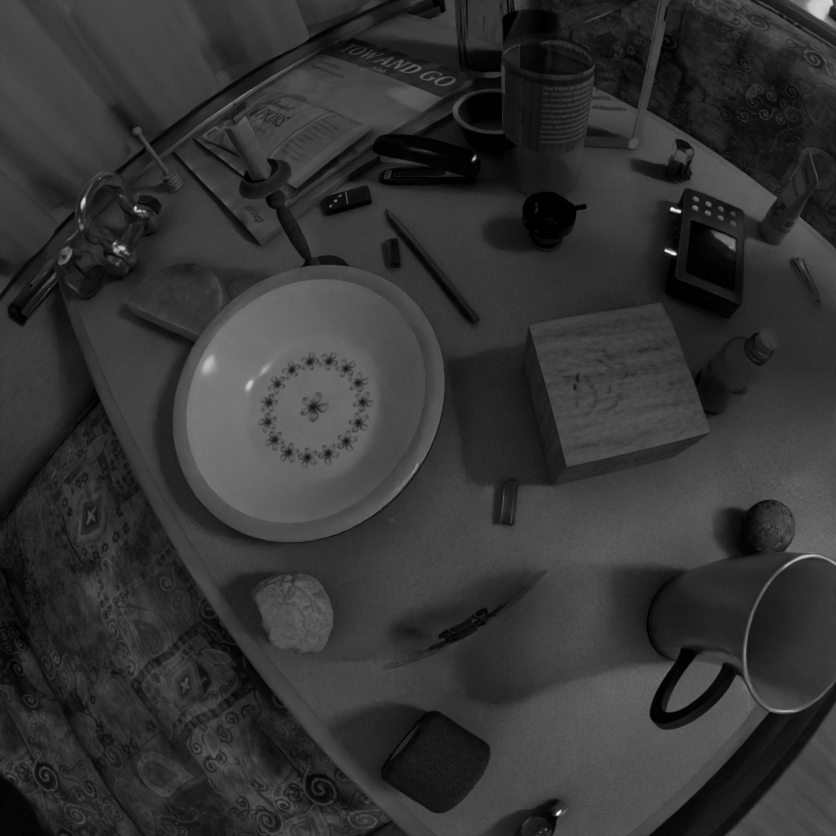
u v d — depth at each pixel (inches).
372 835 18.06
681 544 11.88
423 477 13.61
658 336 11.33
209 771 19.74
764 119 22.24
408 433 12.42
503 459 13.47
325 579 12.96
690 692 10.35
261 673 12.29
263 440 14.40
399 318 13.50
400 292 13.56
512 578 12.32
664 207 15.77
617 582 11.84
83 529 25.75
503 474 13.32
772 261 14.42
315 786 19.26
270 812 18.69
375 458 13.11
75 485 26.92
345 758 11.10
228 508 12.11
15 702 17.72
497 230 16.21
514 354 14.51
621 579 11.85
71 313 18.51
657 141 17.08
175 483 14.60
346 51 22.05
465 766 8.89
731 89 22.47
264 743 20.45
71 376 27.22
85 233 15.09
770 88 19.91
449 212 16.78
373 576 12.83
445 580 12.55
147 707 21.15
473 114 18.01
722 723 9.78
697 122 27.19
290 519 11.94
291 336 15.18
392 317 13.68
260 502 12.58
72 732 20.33
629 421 10.72
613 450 10.55
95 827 15.26
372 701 11.60
